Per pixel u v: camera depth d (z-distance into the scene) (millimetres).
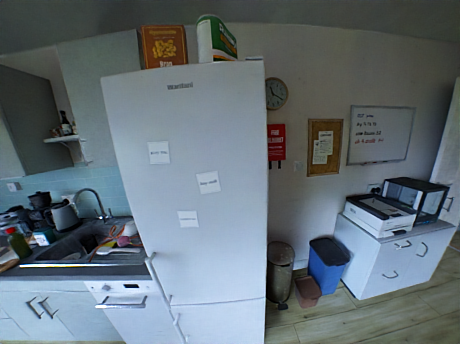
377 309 972
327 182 1222
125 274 600
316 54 939
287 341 874
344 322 932
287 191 1214
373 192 1227
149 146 433
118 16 685
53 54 806
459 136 988
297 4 715
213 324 707
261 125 443
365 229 995
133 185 465
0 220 765
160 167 455
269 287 1130
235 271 597
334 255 1084
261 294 656
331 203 1285
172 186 475
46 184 1038
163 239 529
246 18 817
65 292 659
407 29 857
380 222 872
